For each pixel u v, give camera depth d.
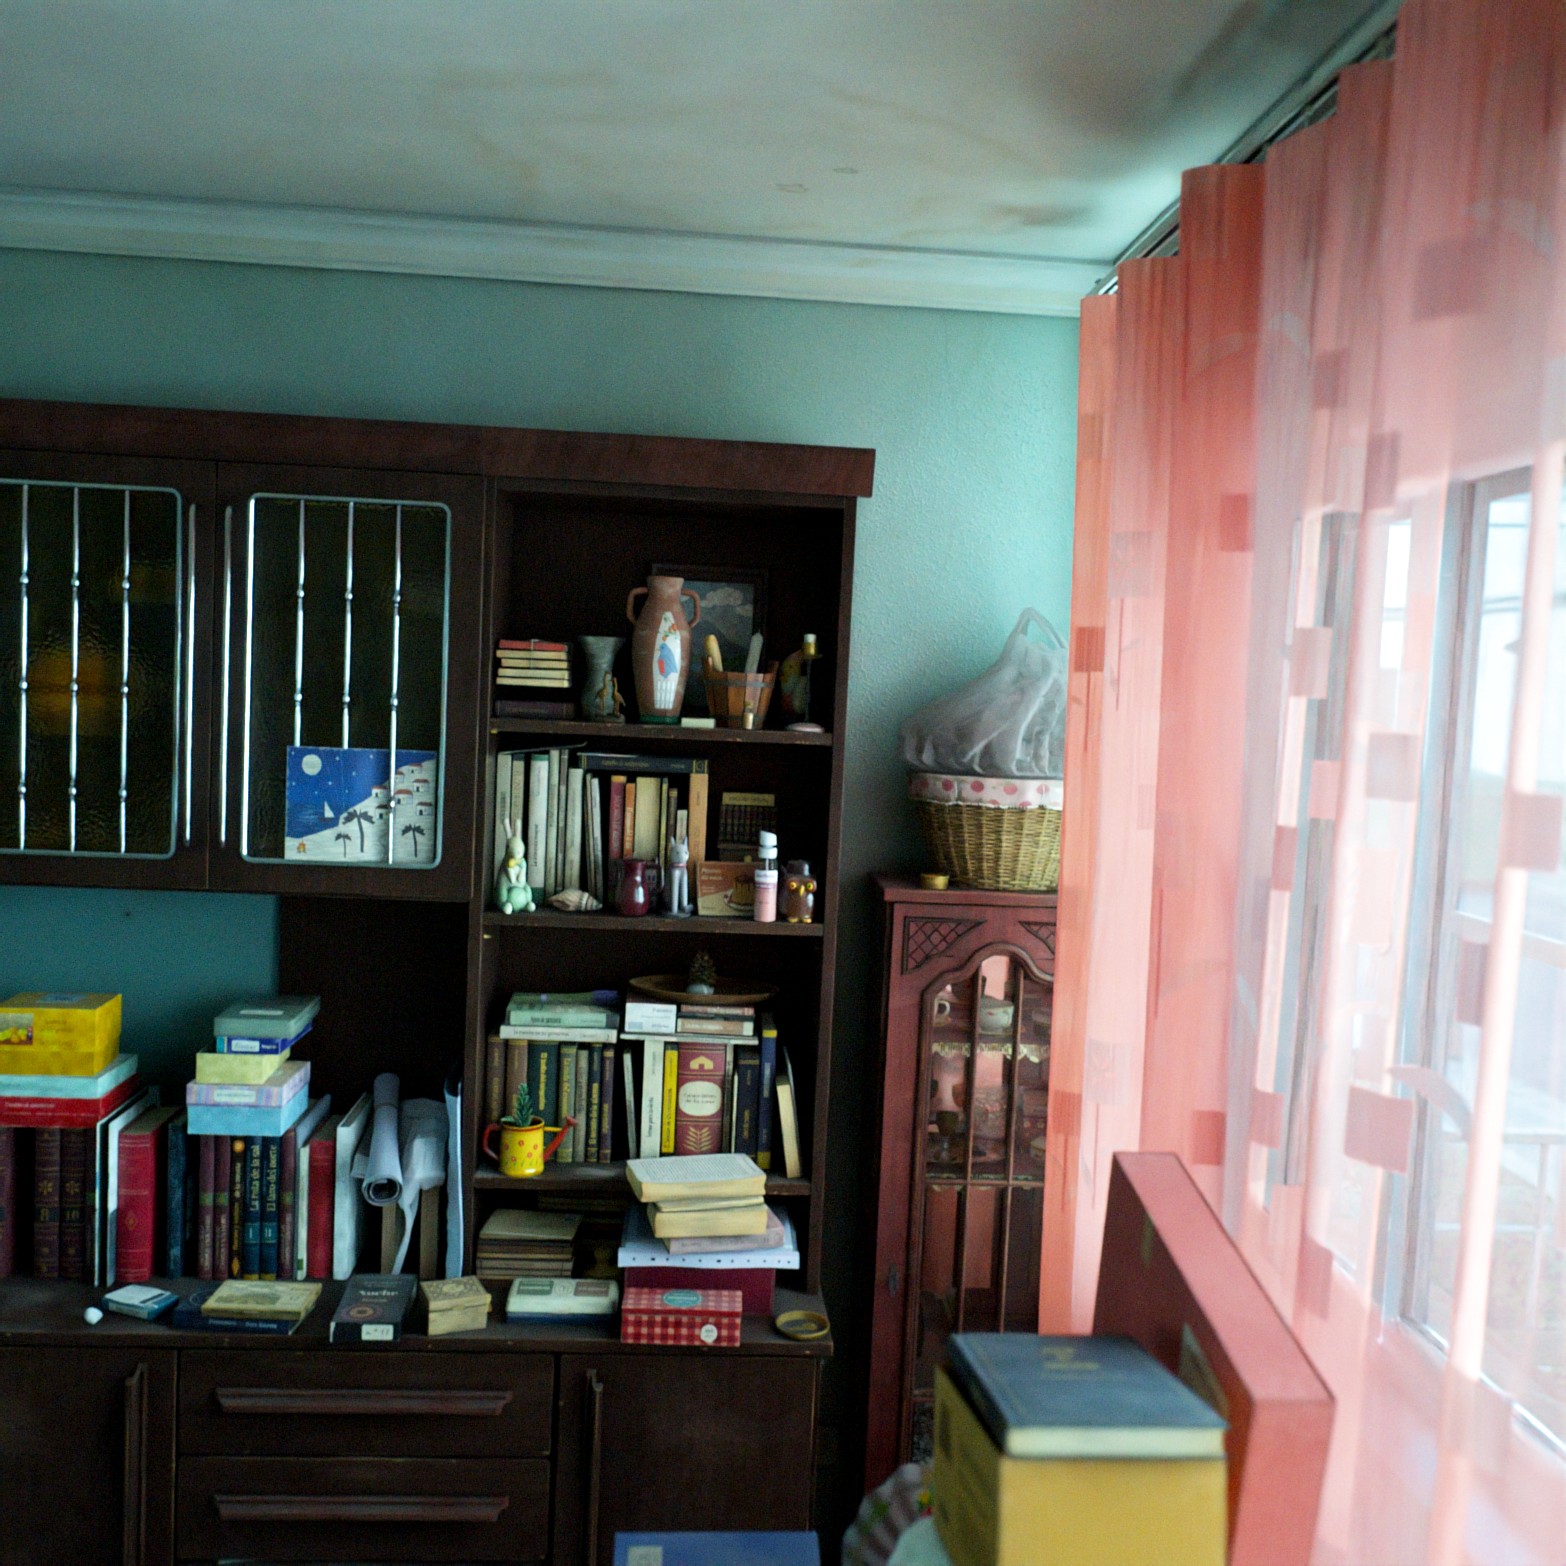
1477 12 1.282
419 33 1.871
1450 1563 1.135
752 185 2.387
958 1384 1.285
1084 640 2.385
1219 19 1.731
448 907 2.772
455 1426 2.399
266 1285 2.434
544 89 2.033
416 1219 2.810
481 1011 2.563
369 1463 2.394
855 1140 2.878
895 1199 2.647
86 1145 2.520
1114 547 2.197
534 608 2.744
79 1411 2.356
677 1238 2.441
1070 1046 2.428
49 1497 2.362
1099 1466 1.067
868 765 2.828
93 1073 2.503
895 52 1.862
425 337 2.715
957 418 2.793
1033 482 2.811
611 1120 2.658
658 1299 2.411
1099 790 2.240
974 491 2.805
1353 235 1.479
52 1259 2.524
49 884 2.465
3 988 2.743
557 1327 2.431
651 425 2.754
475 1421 2.401
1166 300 2.142
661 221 2.597
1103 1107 2.241
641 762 2.632
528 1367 2.401
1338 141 1.491
